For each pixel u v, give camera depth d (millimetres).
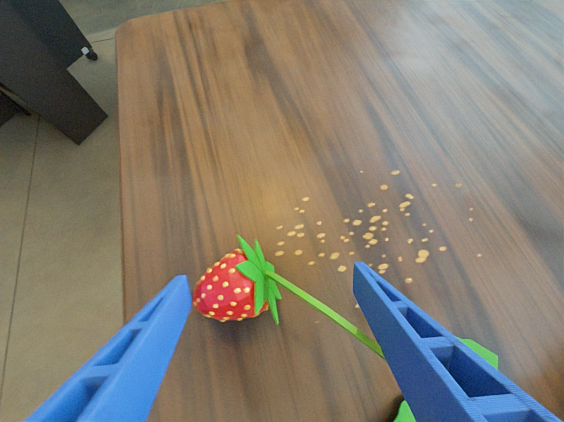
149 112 174
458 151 154
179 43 204
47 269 895
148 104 177
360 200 142
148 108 175
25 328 818
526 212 137
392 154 154
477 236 132
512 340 112
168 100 178
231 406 105
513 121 162
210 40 204
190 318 119
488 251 129
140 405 64
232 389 108
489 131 159
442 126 162
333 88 178
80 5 1571
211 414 104
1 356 786
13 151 1115
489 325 115
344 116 168
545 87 173
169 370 111
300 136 162
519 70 181
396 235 133
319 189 146
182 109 174
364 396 105
